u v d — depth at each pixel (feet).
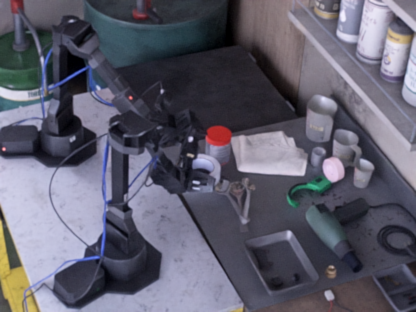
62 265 6.914
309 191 8.091
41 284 6.970
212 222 7.706
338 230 7.398
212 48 10.647
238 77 9.760
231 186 8.020
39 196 7.792
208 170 8.258
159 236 7.473
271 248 7.483
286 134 8.751
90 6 10.258
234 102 9.381
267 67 10.427
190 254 7.324
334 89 8.913
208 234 7.586
